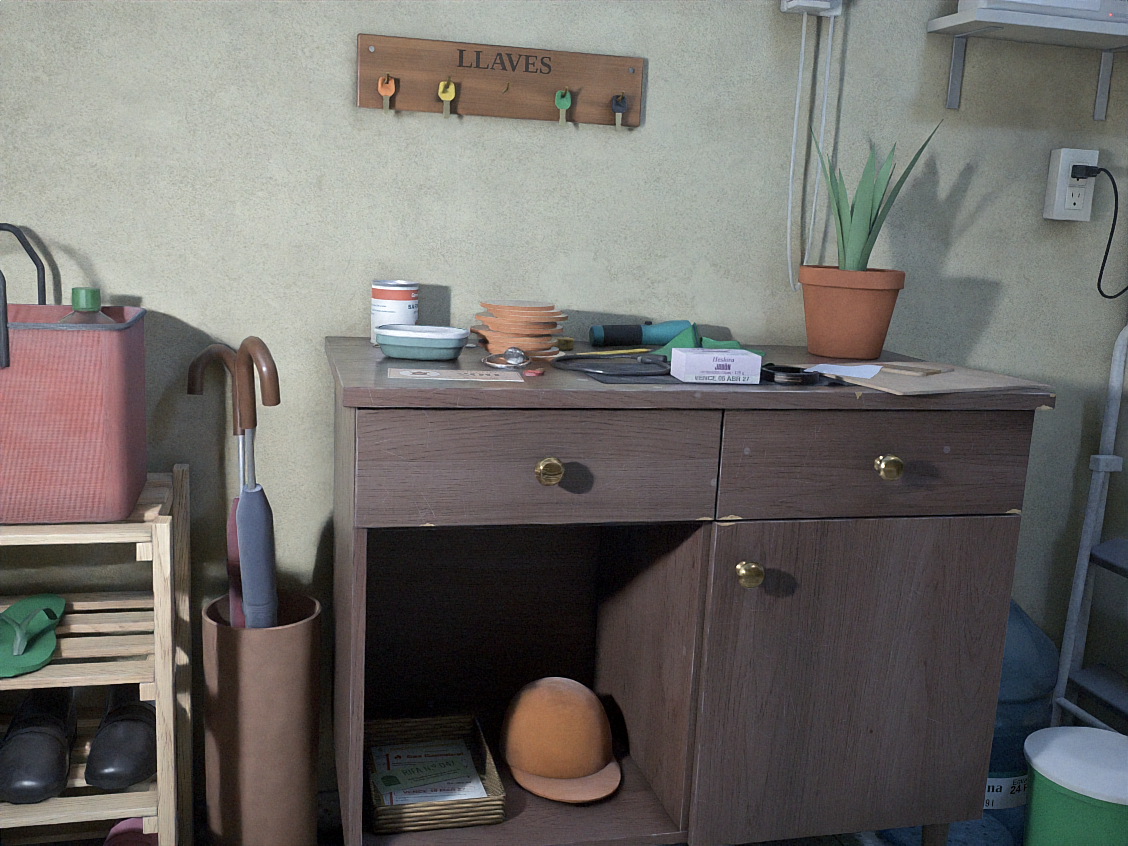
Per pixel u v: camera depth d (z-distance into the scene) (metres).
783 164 1.746
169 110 1.515
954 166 1.819
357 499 1.228
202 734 1.694
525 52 1.602
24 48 1.458
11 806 1.361
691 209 1.723
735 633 1.378
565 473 1.282
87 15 1.469
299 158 1.568
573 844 1.400
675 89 1.681
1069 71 1.837
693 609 1.389
